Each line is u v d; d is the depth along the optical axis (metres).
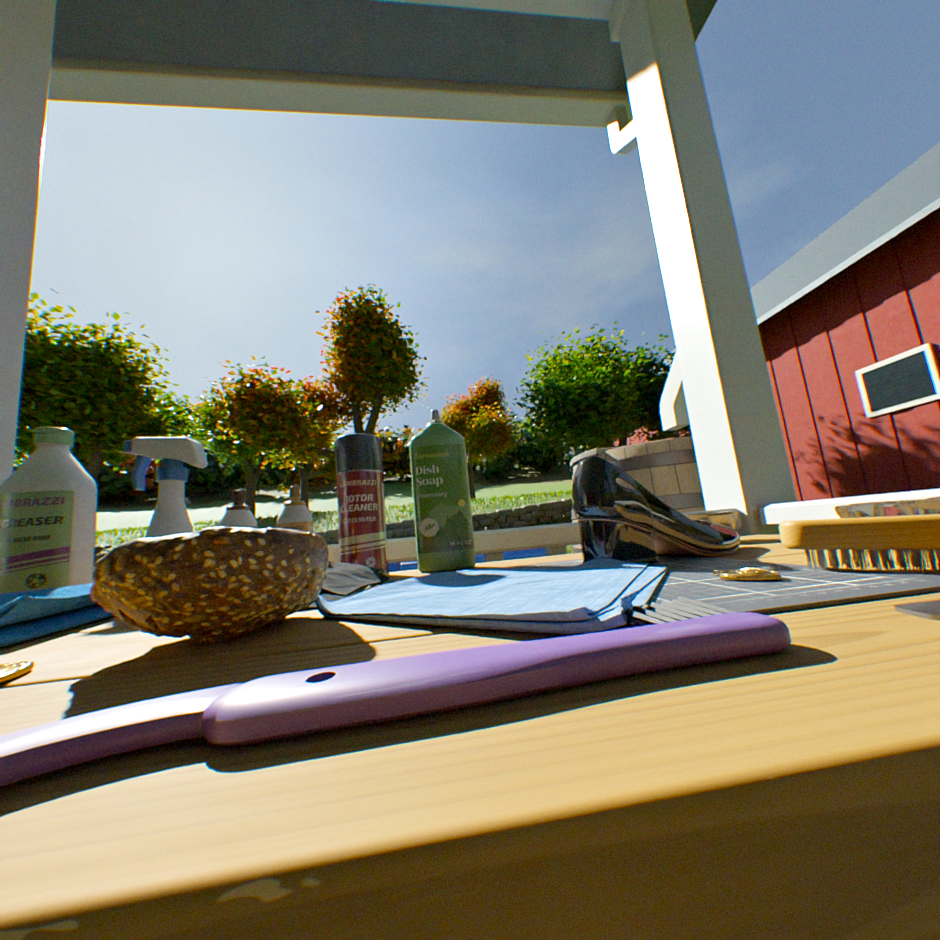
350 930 0.055
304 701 0.093
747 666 0.112
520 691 0.101
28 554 0.428
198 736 0.094
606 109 1.312
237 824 0.066
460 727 0.091
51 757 0.084
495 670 0.102
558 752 0.078
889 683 0.094
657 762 0.072
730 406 0.700
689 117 0.801
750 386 0.711
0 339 0.636
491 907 0.057
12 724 0.118
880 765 0.068
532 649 0.112
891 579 0.198
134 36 1.038
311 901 0.055
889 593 0.172
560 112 1.308
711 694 0.097
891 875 0.065
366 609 0.235
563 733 0.085
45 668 0.182
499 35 1.106
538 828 0.060
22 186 0.692
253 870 0.056
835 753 0.070
